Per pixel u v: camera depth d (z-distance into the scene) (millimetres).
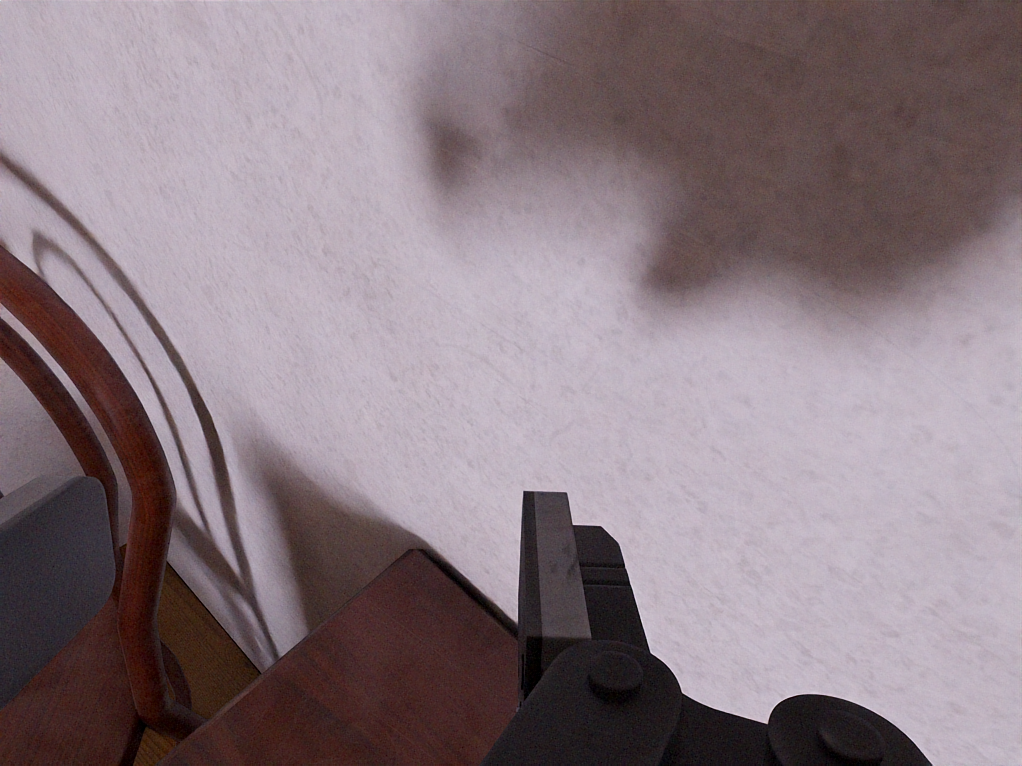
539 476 249
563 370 210
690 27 132
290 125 245
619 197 163
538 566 81
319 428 379
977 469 138
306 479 441
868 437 150
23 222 626
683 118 142
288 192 271
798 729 57
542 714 57
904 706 183
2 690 85
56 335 438
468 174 195
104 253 496
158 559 522
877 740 54
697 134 142
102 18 305
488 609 344
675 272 163
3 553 84
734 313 158
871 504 158
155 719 651
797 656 202
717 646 227
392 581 336
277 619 769
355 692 298
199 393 514
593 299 186
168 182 349
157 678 611
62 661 671
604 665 61
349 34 200
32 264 697
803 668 203
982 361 127
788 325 150
